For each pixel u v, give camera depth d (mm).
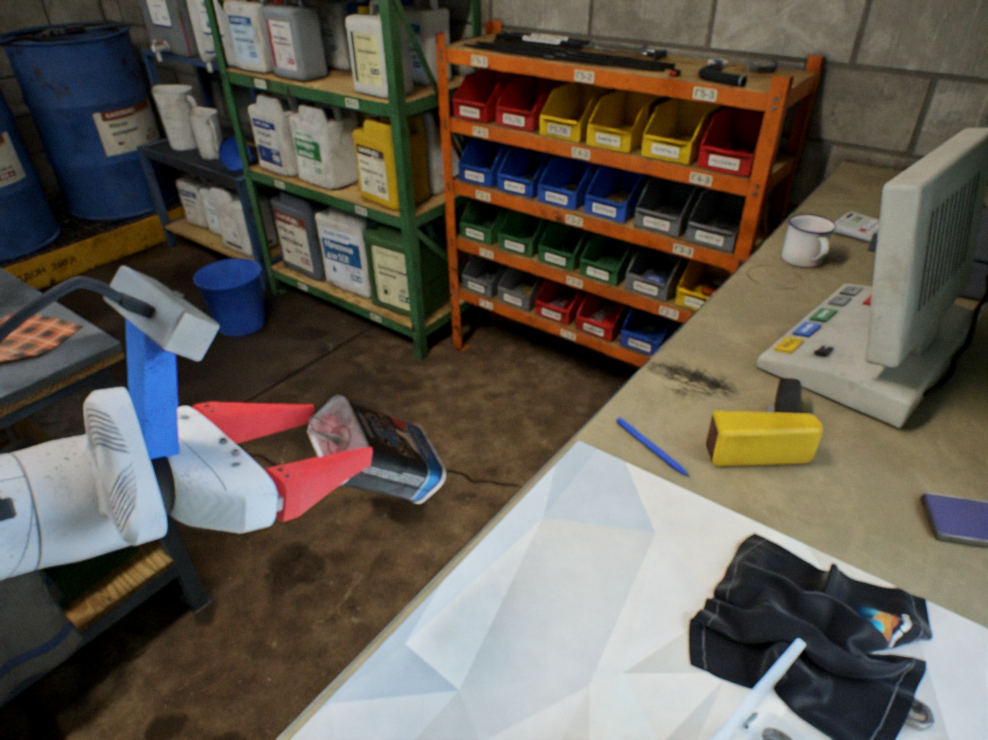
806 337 1095
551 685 656
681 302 2096
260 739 1553
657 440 945
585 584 750
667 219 1991
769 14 1830
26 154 3269
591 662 675
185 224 3631
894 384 961
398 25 2085
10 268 3192
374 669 672
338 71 2625
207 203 3413
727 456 884
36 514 371
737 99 1696
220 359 2817
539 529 815
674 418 983
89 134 3380
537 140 2116
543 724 626
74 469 388
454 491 2184
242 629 1786
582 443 940
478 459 2305
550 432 2414
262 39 2525
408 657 682
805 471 891
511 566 772
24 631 1349
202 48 2982
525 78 2243
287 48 2436
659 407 1004
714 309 1233
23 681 1403
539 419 2474
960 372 1066
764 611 678
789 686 645
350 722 629
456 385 2649
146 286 401
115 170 3513
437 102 2346
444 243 2727
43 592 1359
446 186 2442
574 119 2139
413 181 2492
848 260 1386
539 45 2173
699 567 767
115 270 3494
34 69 3190
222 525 435
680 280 2171
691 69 1863
